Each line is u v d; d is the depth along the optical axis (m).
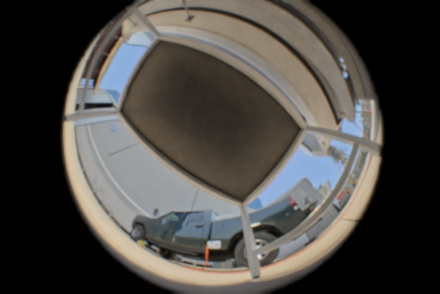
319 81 0.598
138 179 6.250
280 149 0.607
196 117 0.566
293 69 0.713
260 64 0.835
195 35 0.760
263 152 0.610
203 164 0.629
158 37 0.364
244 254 0.723
